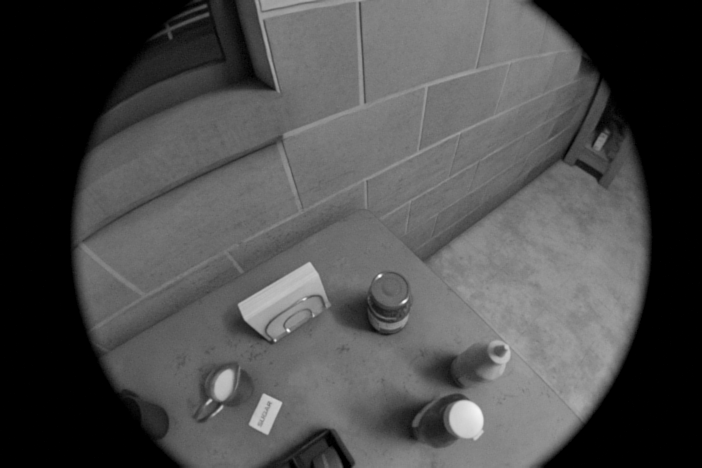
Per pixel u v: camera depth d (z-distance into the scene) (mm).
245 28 395
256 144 428
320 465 362
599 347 1104
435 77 611
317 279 469
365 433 410
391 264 618
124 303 480
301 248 660
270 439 406
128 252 426
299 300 471
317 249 656
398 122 640
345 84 486
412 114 651
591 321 1192
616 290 1281
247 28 387
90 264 384
